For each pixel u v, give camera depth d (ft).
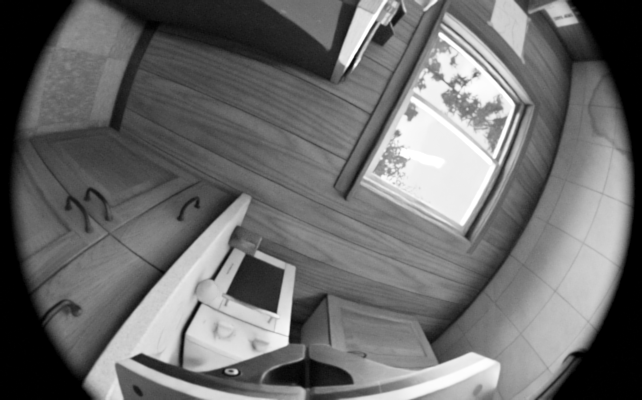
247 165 2.599
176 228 1.412
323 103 2.430
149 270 0.940
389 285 3.229
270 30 1.440
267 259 2.553
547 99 2.377
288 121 2.474
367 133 2.501
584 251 1.519
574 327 1.072
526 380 1.289
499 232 3.083
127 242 0.981
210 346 1.168
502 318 2.619
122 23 1.430
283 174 2.649
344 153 2.605
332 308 2.833
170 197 1.726
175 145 2.472
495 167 2.956
